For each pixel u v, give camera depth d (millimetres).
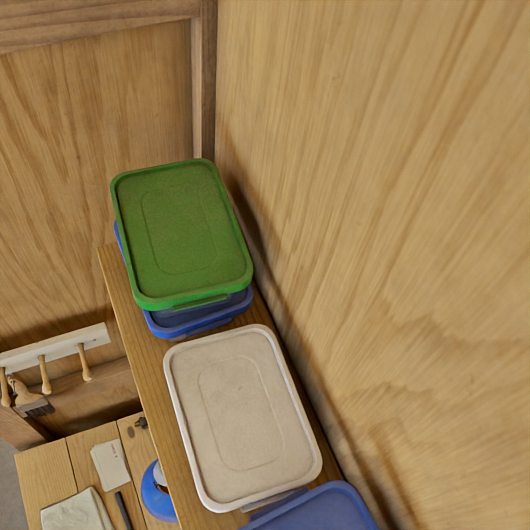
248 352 615
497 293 279
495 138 248
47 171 732
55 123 670
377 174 362
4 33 505
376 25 311
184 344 610
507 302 273
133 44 619
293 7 405
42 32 521
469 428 340
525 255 251
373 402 479
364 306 441
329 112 401
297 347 655
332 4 350
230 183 734
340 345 517
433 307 342
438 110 282
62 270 936
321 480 615
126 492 1415
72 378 1289
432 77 278
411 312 371
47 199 777
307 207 497
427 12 266
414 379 394
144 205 627
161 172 654
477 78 247
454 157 281
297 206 521
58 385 1277
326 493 469
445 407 362
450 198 294
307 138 453
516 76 225
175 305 569
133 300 722
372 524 453
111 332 1199
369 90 340
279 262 627
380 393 459
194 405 578
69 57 600
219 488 534
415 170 319
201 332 705
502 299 276
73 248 897
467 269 298
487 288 286
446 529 408
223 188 641
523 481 299
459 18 246
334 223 451
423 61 281
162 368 674
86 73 627
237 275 583
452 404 352
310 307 569
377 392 465
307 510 461
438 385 363
